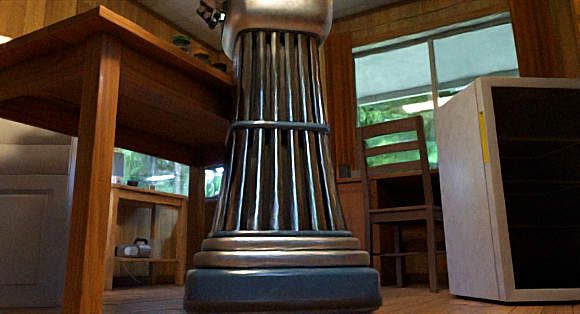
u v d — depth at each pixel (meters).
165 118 1.895
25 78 1.334
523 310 1.520
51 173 1.941
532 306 1.654
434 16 4.010
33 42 1.241
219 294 1.194
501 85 1.876
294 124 1.418
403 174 3.209
